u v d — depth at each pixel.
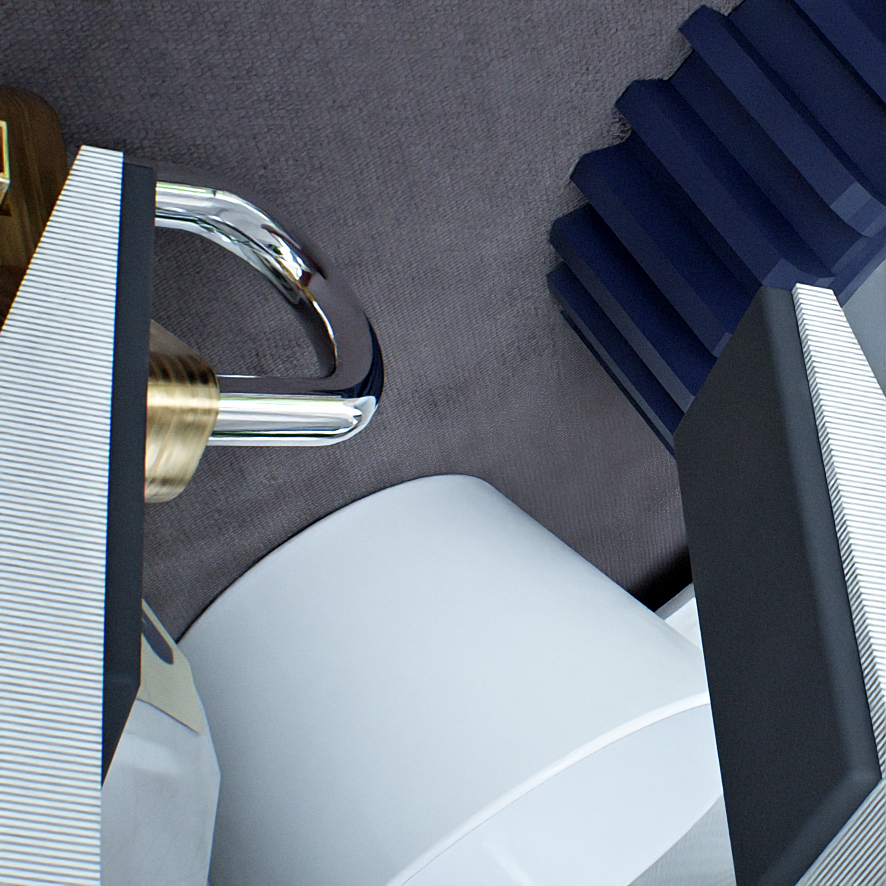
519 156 0.284
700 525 0.144
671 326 0.296
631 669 0.313
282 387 0.213
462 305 0.303
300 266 0.234
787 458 0.134
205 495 0.298
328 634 0.312
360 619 0.312
